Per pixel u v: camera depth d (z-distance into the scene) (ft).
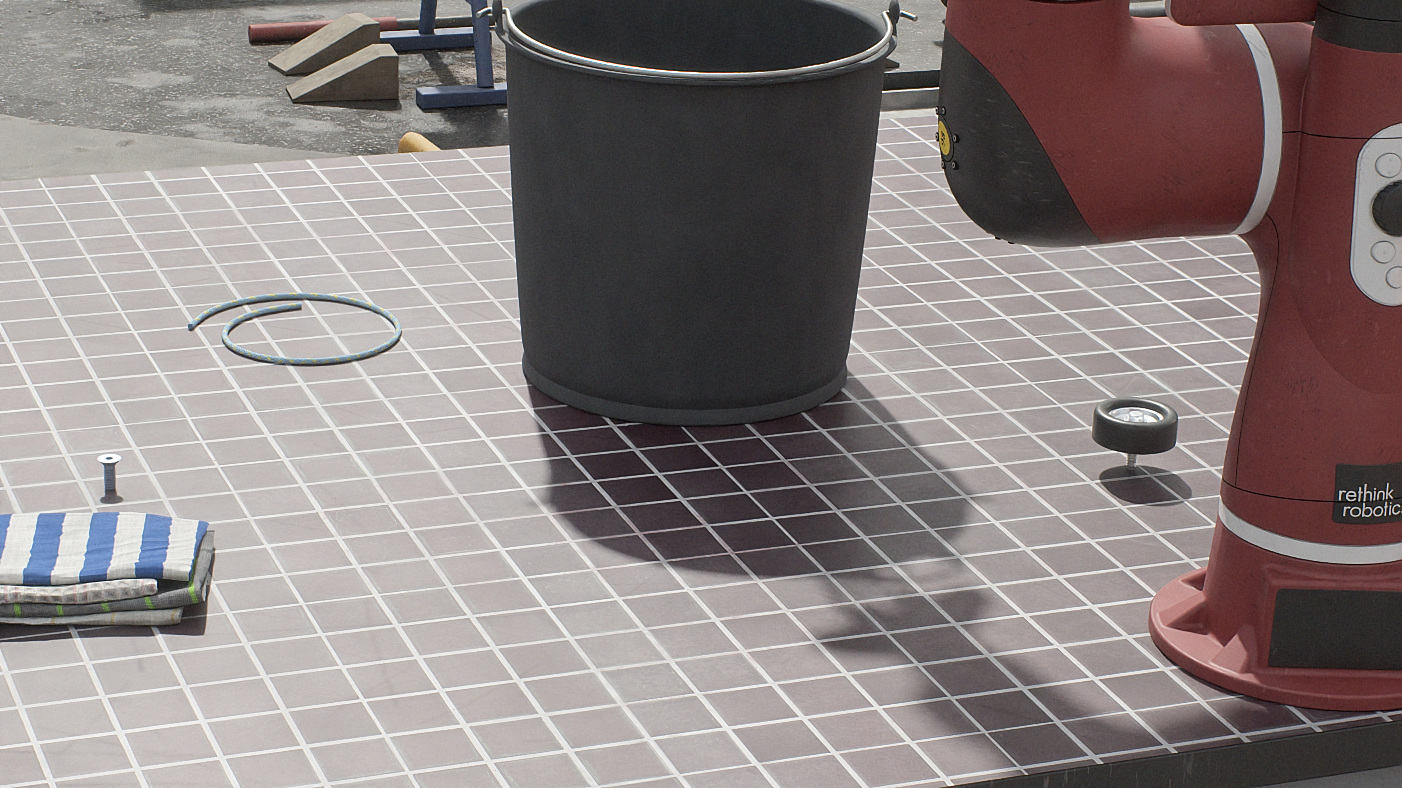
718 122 7.514
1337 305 6.402
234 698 6.375
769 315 7.758
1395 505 6.484
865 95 7.738
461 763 6.150
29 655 6.524
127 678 6.442
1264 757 6.379
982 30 6.269
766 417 7.875
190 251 8.945
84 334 8.292
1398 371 6.421
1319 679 6.550
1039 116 6.298
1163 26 6.482
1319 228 6.396
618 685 6.489
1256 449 6.549
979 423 7.923
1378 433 6.438
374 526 7.197
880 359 8.326
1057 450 7.773
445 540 7.138
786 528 7.268
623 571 7.015
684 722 6.345
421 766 6.133
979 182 6.421
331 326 8.414
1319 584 6.508
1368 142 6.298
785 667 6.594
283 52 20.882
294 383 8.015
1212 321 8.695
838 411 7.966
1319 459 6.461
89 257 8.866
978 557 7.154
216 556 7.014
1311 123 6.378
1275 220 6.532
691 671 6.561
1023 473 7.627
